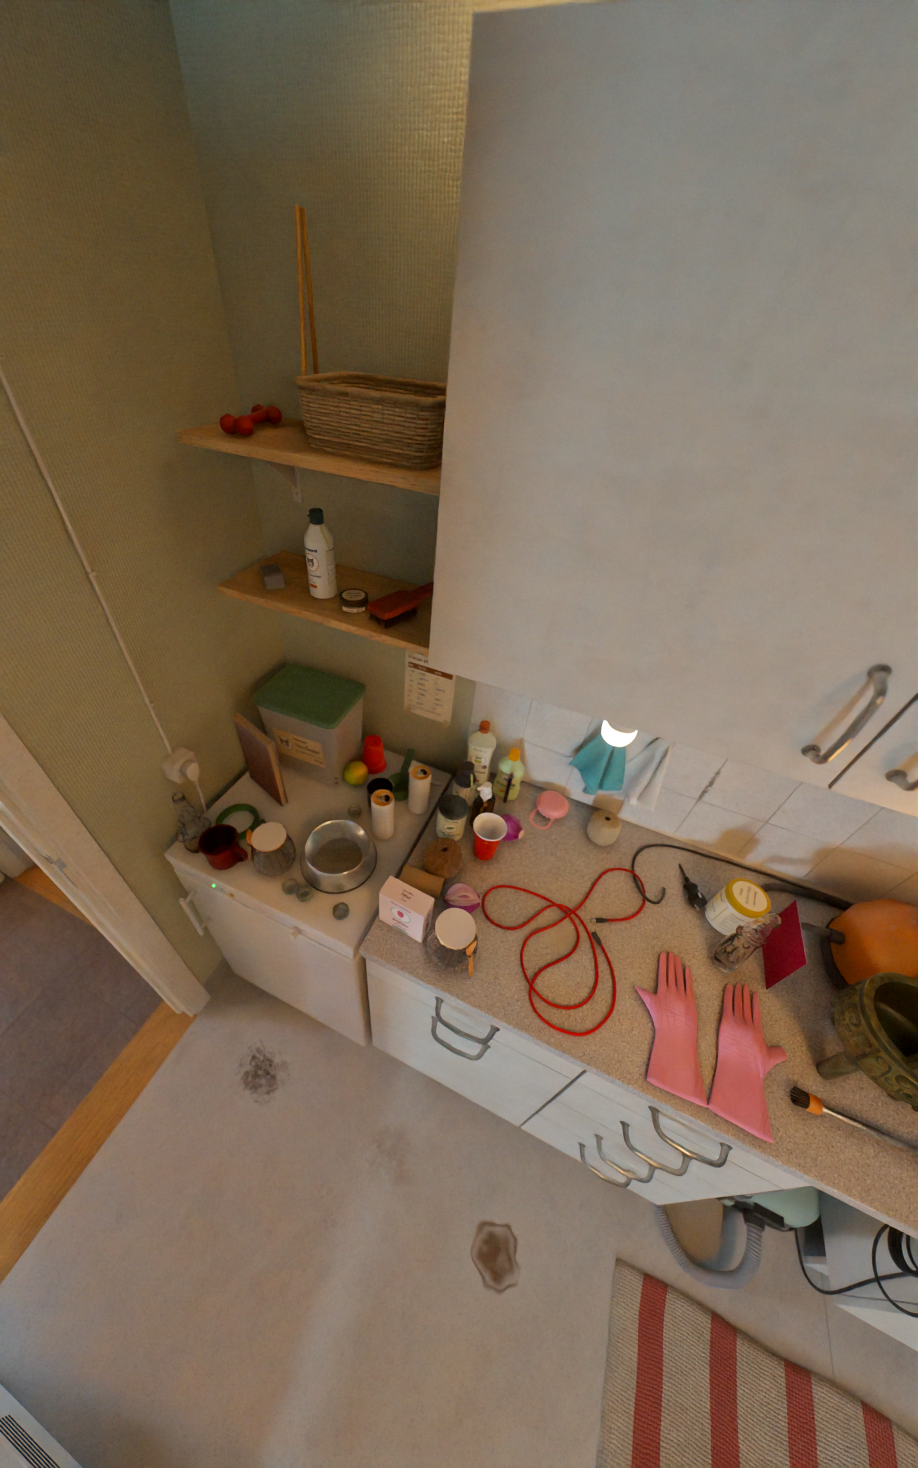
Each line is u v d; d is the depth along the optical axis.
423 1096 1.522
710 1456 1.067
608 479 0.525
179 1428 1.055
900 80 0.317
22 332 0.661
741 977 0.991
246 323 0.920
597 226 0.413
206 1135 1.420
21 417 0.681
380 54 0.639
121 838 1.107
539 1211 1.344
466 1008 0.934
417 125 0.665
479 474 0.577
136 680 1.000
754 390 0.435
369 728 1.515
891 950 0.885
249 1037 1.612
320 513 0.930
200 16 0.688
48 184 0.637
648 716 0.683
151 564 0.954
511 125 0.399
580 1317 1.207
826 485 0.454
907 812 0.613
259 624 1.313
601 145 0.385
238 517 1.122
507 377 0.506
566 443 0.521
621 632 0.624
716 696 0.624
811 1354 1.186
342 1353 1.143
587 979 0.969
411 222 0.730
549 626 0.661
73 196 0.664
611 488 0.529
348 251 0.785
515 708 1.211
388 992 1.138
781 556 0.503
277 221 0.800
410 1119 1.477
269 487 1.124
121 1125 1.425
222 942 1.484
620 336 0.450
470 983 0.950
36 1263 1.217
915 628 0.493
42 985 1.690
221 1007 1.673
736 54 0.336
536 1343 1.172
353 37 0.640
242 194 0.797
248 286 0.879
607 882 1.138
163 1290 1.198
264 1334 1.157
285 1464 1.031
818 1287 1.270
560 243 0.429
